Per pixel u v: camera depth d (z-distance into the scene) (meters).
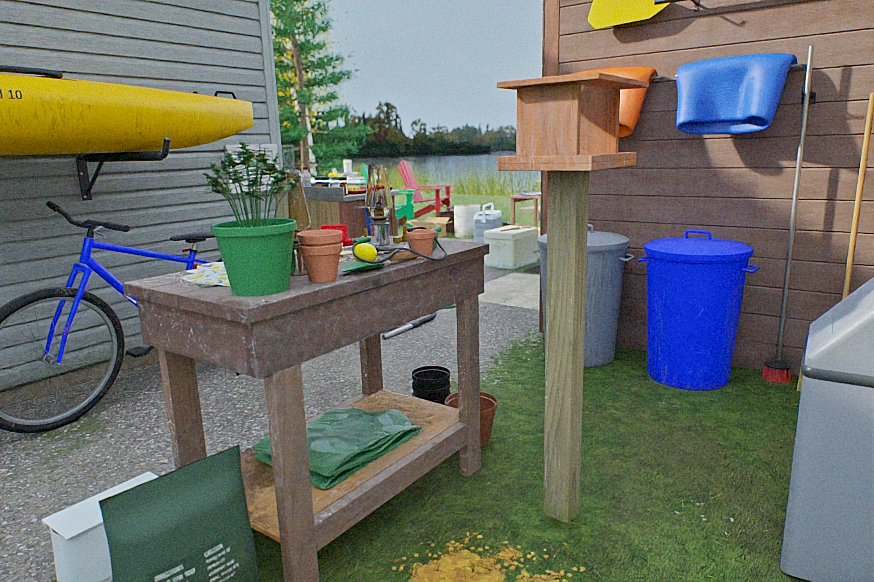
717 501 2.082
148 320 1.694
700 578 1.719
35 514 2.123
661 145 3.305
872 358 1.486
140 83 3.385
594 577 1.731
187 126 2.937
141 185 3.455
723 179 3.158
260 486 1.846
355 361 3.558
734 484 2.181
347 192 4.088
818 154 2.893
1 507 2.172
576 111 1.579
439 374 2.736
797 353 3.120
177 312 1.594
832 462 1.582
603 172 3.525
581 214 1.783
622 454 2.413
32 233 3.041
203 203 3.793
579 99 1.577
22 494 2.252
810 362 1.563
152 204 3.520
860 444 1.539
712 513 2.016
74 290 2.701
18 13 2.886
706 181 3.209
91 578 1.513
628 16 3.201
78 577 1.498
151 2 3.393
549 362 1.902
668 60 3.197
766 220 3.080
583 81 1.546
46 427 2.735
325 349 1.601
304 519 1.611
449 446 2.145
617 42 3.331
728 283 2.850
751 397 2.905
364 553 1.868
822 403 1.565
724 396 2.926
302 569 1.627
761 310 3.179
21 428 2.642
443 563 1.811
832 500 1.601
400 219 9.744
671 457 2.379
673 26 3.150
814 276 3.005
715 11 3.024
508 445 2.512
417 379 2.606
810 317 3.052
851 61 2.747
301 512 1.600
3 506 2.177
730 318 2.918
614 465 2.333
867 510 1.561
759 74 2.829
